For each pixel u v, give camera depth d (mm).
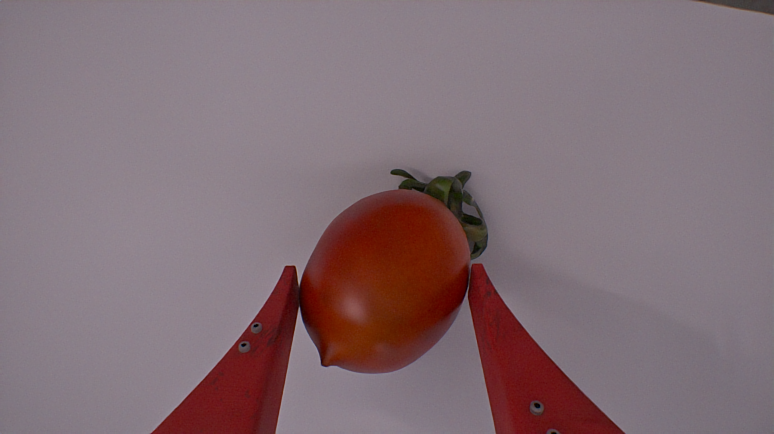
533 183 202
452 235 157
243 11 217
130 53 222
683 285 195
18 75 227
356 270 142
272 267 212
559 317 199
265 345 131
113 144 221
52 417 221
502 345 130
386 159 208
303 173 212
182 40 219
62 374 221
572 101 201
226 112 216
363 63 210
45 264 223
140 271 218
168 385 215
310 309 150
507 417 117
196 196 216
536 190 202
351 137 210
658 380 195
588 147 200
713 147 195
